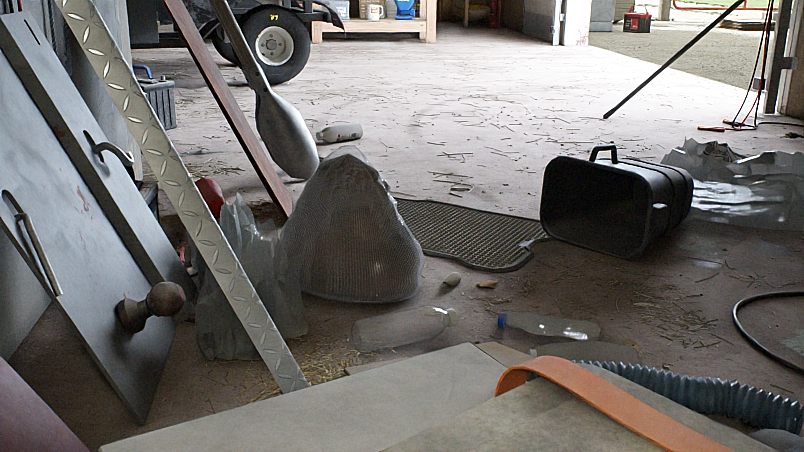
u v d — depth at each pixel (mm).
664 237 2020
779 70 3688
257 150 2115
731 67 5531
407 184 2484
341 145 3011
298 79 4729
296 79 4729
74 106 1424
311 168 2512
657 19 10424
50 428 983
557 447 506
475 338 1461
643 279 1746
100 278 1255
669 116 3677
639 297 1650
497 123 3465
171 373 1324
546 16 7386
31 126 1262
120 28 2270
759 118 3656
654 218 1798
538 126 3410
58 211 1218
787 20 3614
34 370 1328
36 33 1405
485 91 4349
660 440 510
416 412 872
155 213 1858
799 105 3639
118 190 1448
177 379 1305
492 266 1796
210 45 6656
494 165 2733
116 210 1410
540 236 1997
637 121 3548
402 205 2249
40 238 1121
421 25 6957
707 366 1366
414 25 6949
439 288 1686
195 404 1232
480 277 1748
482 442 514
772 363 1378
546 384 589
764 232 2067
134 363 1234
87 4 956
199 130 3256
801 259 1876
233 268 1095
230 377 1314
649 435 515
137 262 1440
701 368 1359
